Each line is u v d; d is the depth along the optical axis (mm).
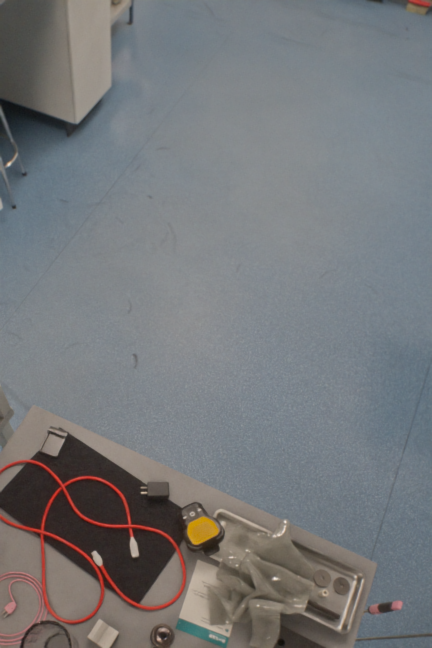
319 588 915
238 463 1986
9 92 2741
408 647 1709
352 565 935
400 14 3432
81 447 1021
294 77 3096
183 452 2001
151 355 2196
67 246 2459
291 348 2227
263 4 3450
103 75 2739
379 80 3101
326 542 952
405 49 3252
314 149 2809
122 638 872
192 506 933
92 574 913
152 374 2155
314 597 908
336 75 3114
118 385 2128
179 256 2447
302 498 1929
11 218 2533
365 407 2107
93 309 2297
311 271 2423
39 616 885
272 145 2816
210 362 2187
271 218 2571
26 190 2621
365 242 2512
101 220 2540
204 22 3339
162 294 2343
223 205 2604
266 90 3033
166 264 2423
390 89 3063
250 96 3004
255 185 2673
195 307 2314
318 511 1908
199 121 2893
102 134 2826
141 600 900
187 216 2564
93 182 2657
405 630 1732
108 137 2816
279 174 2714
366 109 2974
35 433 1037
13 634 869
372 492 1946
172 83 3044
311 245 2496
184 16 3365
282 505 1916
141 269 2406
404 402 2121
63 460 1008
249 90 3030
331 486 1953
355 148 2820
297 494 1936
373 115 2951
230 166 2734
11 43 2494
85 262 2418
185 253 2456
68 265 2407
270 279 2396
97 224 2527
